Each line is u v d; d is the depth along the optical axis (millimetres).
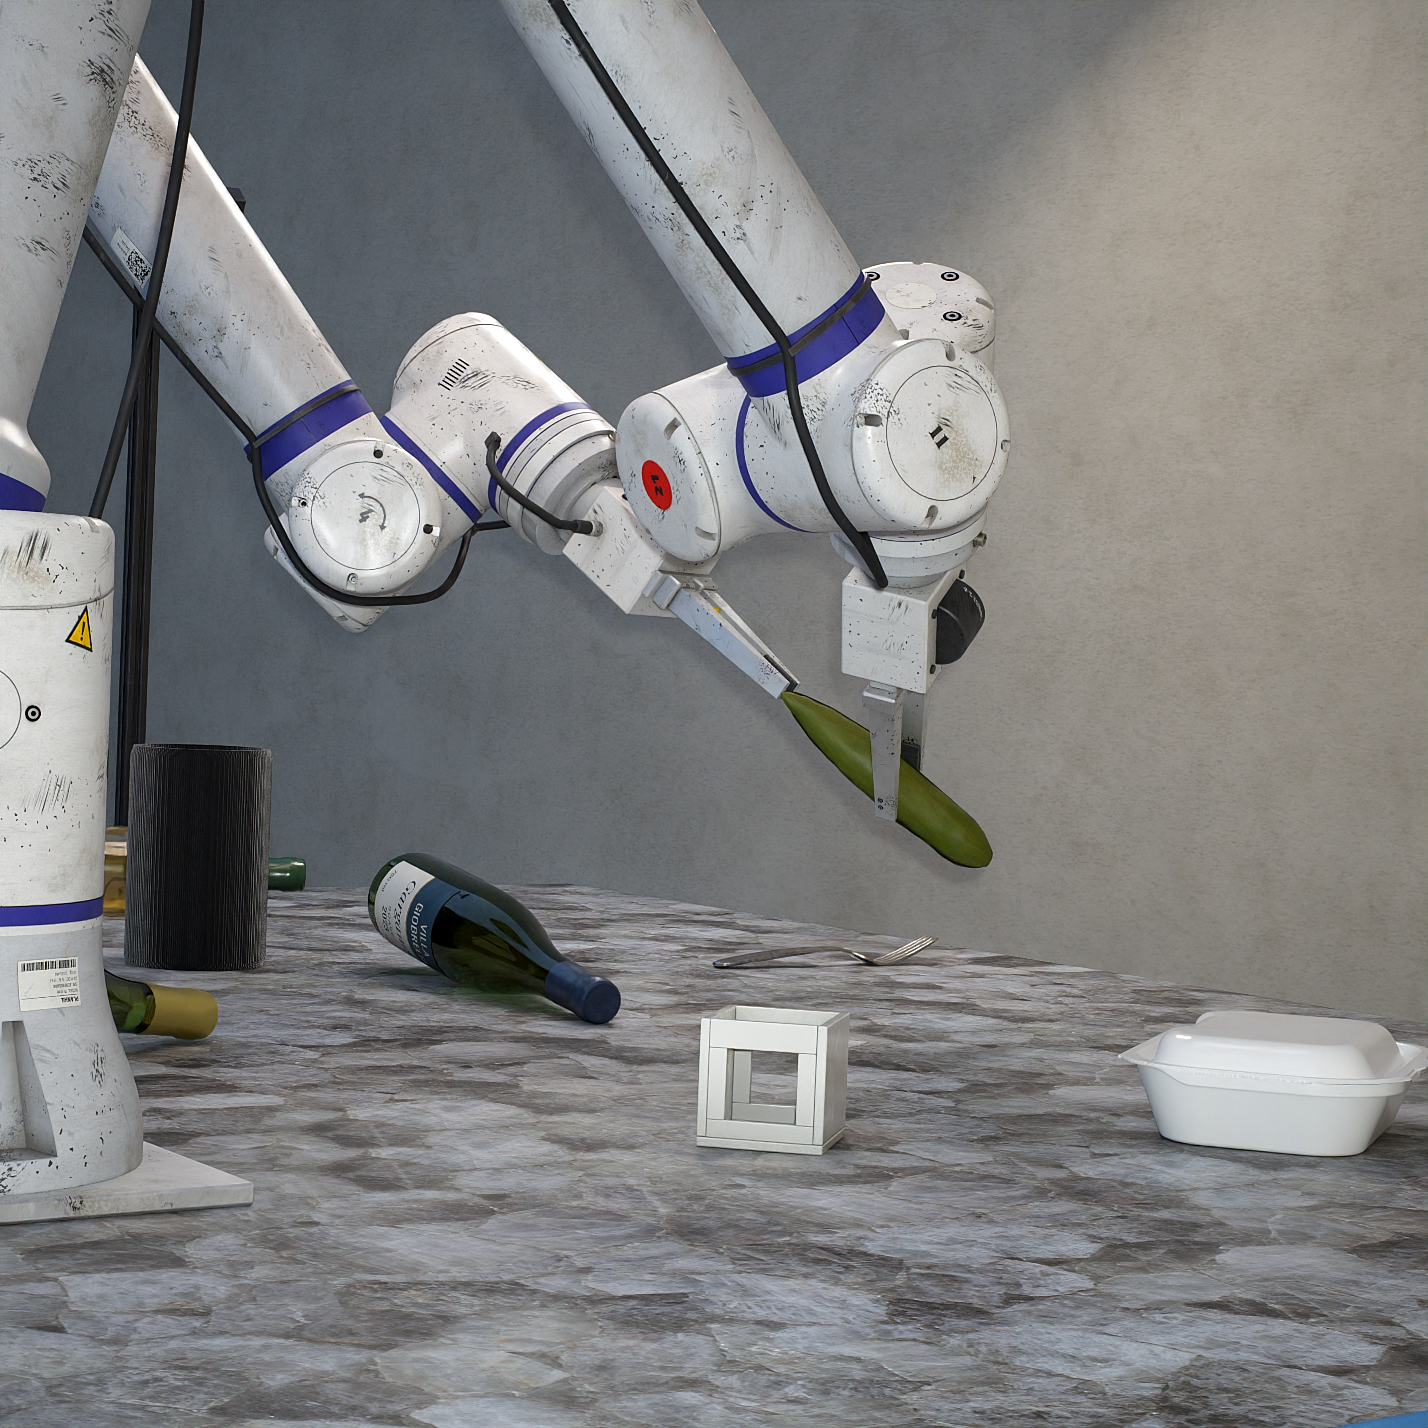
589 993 1917
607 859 3548
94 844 1282
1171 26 2772
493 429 2048
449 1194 1316
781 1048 1458
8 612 1229
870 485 1525
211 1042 1768
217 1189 1259
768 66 3307
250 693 4355
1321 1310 1145
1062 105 2897
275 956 2250
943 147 3049
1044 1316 1117
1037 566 2915
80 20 1450
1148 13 2798
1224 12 2714
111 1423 913
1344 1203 1379
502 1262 1176
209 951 2131
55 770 1250
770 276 1517
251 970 2151
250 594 4362
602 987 1921
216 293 1921
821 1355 1041
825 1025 1458
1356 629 2567
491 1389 975
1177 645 2751
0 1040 1228
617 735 3535
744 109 1503
